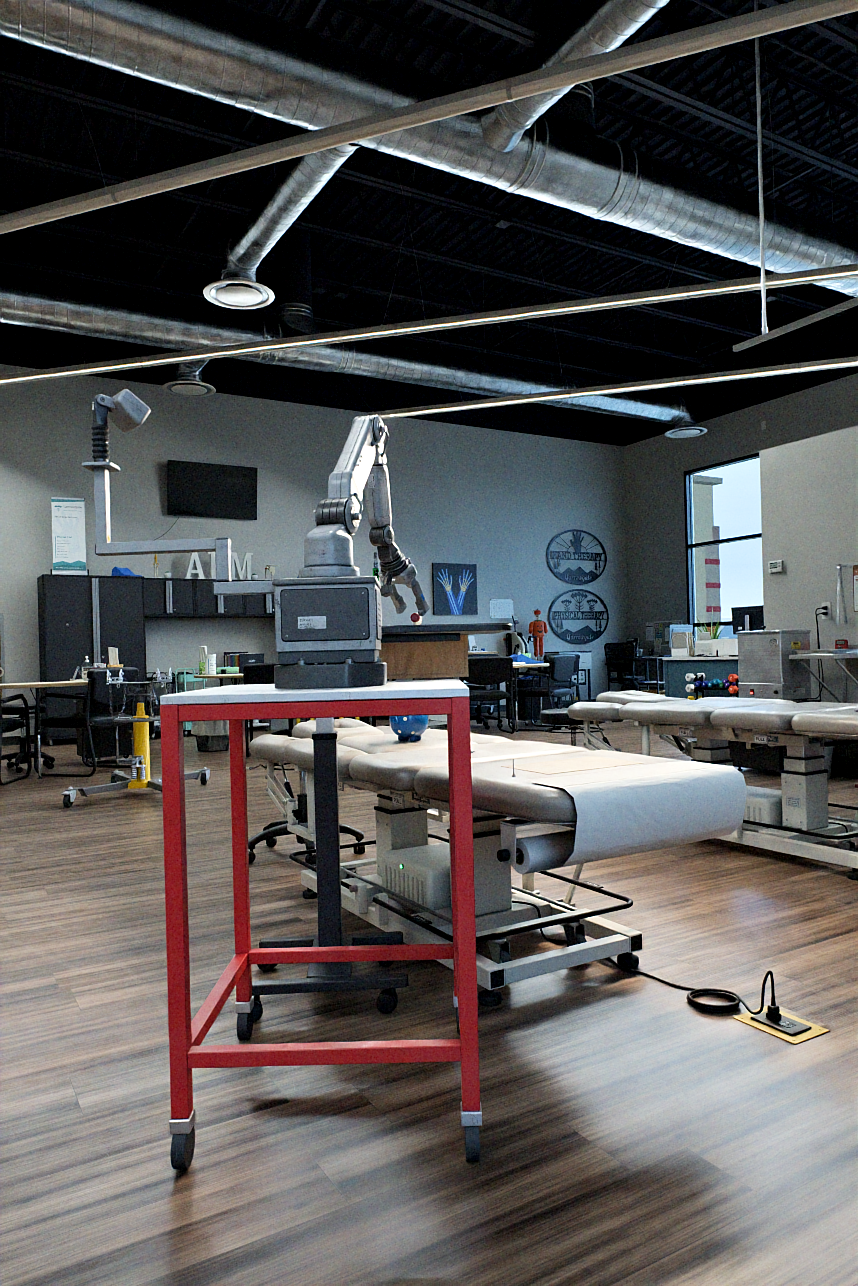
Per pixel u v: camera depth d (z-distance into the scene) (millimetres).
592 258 9977
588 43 4539
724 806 2081
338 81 4803
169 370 10540
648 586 13870
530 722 10855
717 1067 1829
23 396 9714
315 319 10455
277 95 4739
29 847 4211
